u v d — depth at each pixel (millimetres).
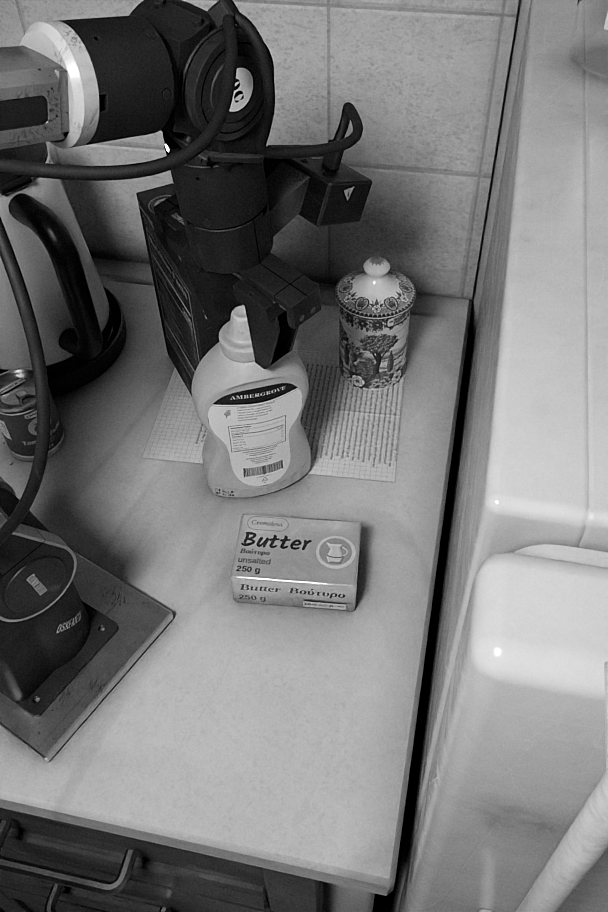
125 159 894
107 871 744
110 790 586
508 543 330
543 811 358
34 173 380
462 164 817
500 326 390
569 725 296
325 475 769
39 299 785
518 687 284
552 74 547
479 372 588
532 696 286
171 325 809
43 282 778
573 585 295
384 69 765
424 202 856
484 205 844
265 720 616
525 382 358
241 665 646
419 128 799
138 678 641
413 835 611
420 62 753
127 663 639
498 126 781
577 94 528
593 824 248
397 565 703
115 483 771
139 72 417
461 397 1057
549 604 290
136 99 421
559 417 343
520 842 391
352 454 785
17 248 747
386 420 813
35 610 557
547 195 453
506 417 344
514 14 707
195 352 747
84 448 801
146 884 749
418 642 655
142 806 578
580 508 313
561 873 285
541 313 387
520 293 398
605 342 373
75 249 709
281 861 555
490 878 439
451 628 439
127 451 797
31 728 606
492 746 322
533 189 457
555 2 625
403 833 878
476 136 793
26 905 996
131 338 906
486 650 283
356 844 557
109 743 608
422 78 764
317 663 645
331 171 580
